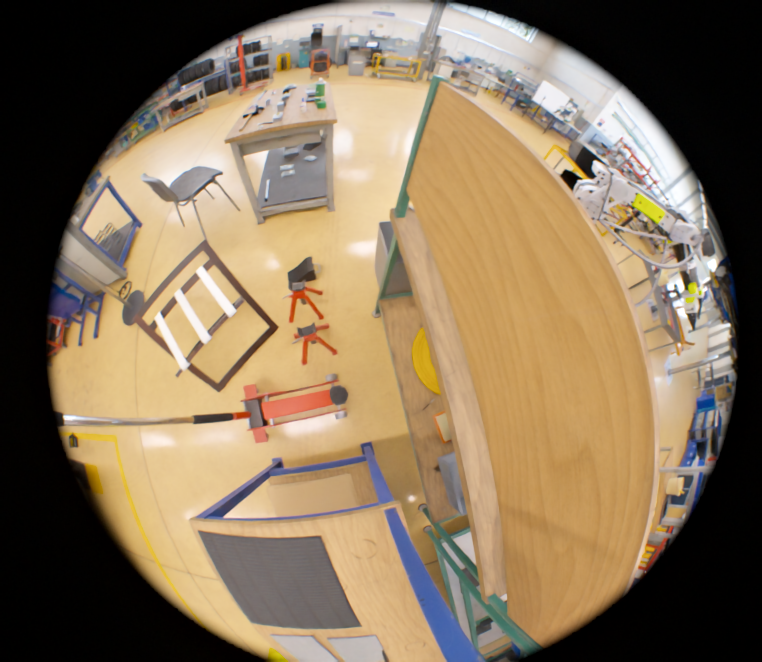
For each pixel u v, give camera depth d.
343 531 0.424
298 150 1.664
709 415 1.724
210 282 0.890
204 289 1.343
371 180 1.896
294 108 0.923
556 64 2.910
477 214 0.314
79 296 0.826
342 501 0.938
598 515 0.145
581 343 0.191
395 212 0.662
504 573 0.409
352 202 1.769
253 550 0.354
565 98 3.176
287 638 0.228
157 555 0.589
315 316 1.441
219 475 1.038
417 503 1.218
